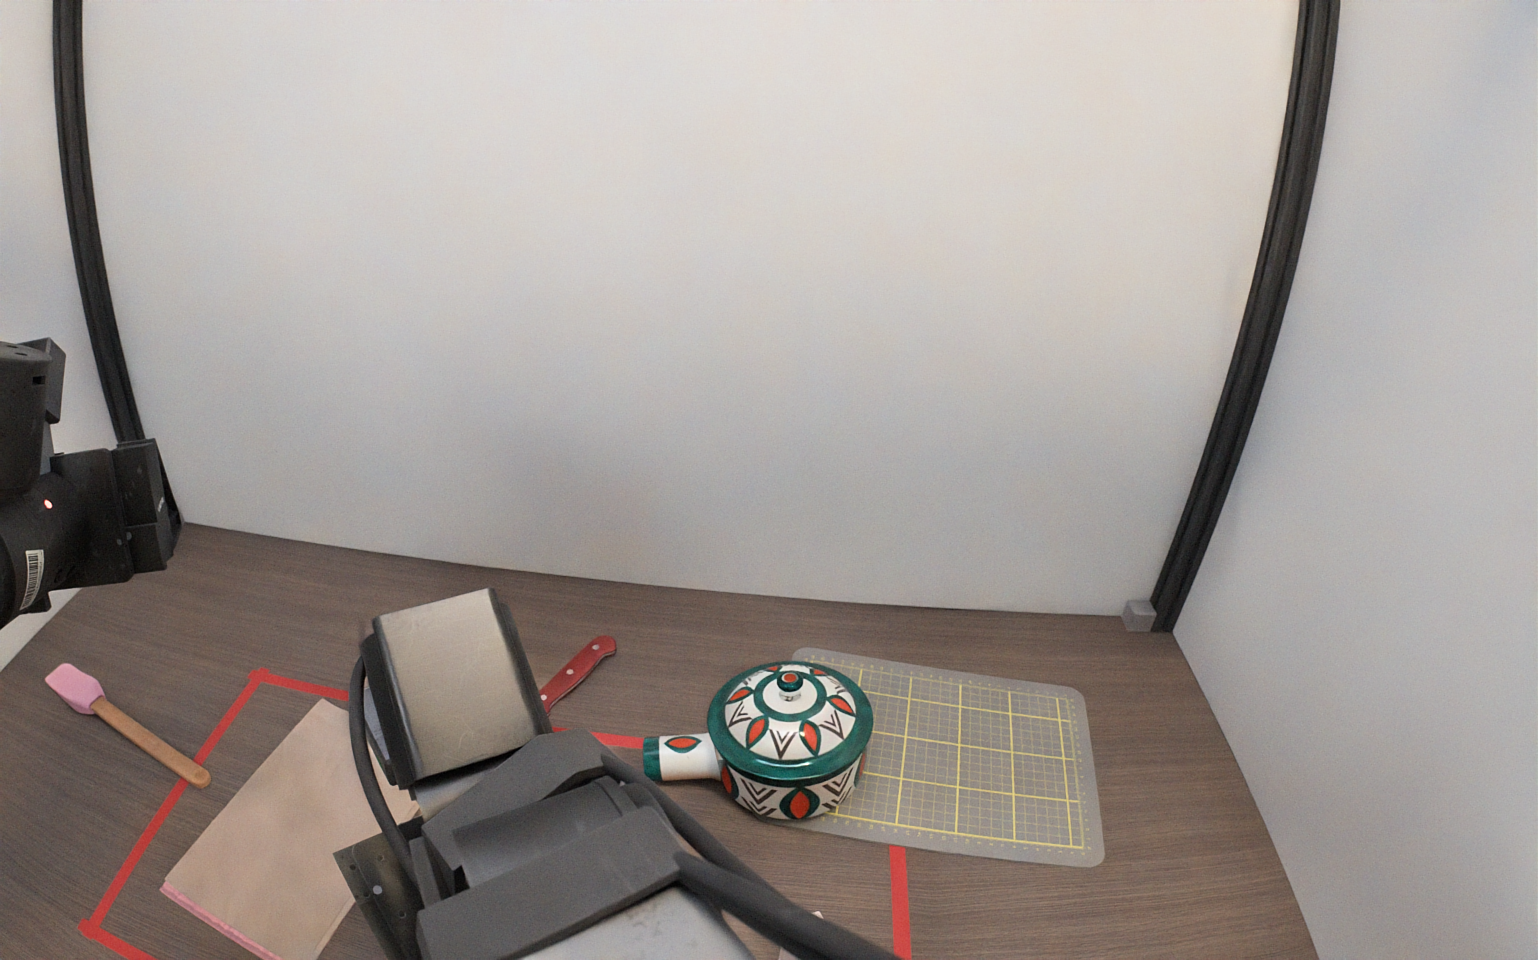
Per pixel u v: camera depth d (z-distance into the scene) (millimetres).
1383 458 474
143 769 526
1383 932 361
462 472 798
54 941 347
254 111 622
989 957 469
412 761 215
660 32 584
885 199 639
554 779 215
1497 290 347
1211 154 589
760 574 831
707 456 768
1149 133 588
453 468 796
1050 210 630
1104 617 828
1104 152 601
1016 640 791
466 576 837
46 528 265
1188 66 556
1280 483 619
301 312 721
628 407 749
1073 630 807
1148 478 745
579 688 700
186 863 450
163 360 759
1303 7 503
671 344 715
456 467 796
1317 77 520
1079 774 622
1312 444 572
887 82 592
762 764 550
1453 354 395
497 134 631
